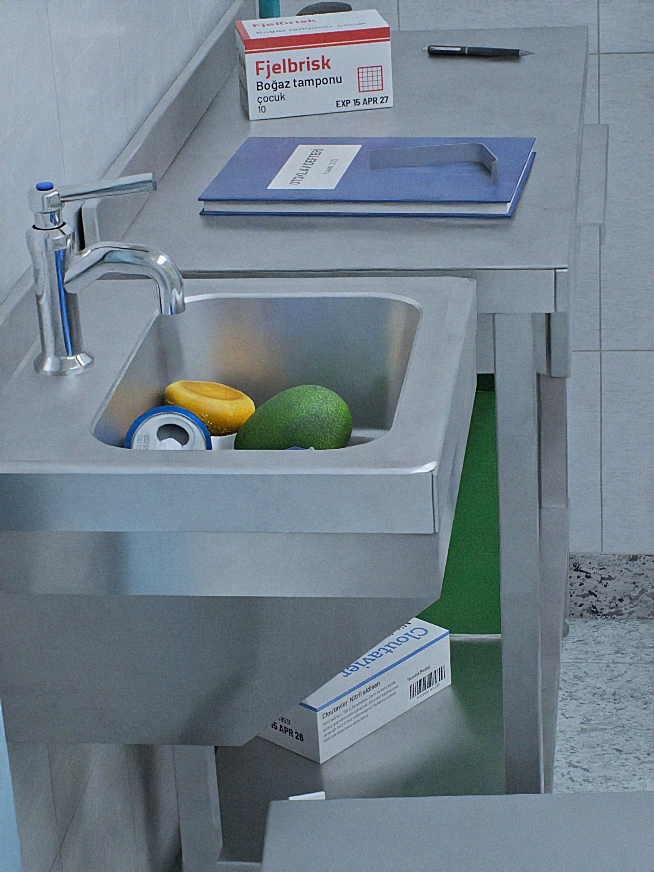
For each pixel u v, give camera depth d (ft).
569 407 9.726
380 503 4.993
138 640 5.279
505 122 7.714
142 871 7.347
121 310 6.035
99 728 5.507
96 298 6.136
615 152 9.237
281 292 6.099
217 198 6.889
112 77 6.921
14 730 5.546
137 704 5.432
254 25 7.995
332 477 4.982
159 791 7.610
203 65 8.011
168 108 7.411
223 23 8.498
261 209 6.894
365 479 4.974
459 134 7.606
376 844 5.646
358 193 6.853
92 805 6.670
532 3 9.030
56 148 6.252
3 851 5.063
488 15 9.073
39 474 5.074
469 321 5.893
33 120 6.013
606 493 9.870
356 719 7.951
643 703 9.398
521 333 6.445
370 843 5.652
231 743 5.492
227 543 5.092
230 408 5.911
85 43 6.581
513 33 8.927
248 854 7.368
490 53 8.583
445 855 5.584
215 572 5.126
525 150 7.185
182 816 7.278
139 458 5.103
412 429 5.171
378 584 5.085
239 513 5.049
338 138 7.438
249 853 7.373
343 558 5.069
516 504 6.668
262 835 7.467
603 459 9.806
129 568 5.151
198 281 6.205
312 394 5.859
